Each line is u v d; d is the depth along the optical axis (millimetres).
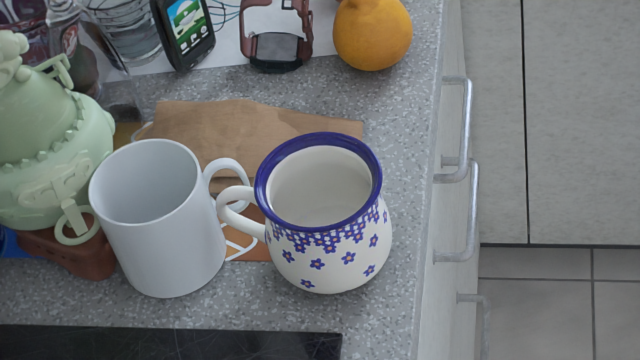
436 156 1216
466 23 1528
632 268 1935
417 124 981
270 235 851
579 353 1848
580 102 1613
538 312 1908
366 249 839
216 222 896
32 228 890
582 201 1776
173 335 874
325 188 906
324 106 1011
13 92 821
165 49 1039
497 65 1579
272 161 853
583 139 1670
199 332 872
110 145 891
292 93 1028
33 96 828
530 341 1875
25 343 891
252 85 1042
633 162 1694
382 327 856
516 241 1874
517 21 1514
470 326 1689
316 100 1017
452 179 1081
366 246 838
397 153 963
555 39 1530
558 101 1617
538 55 1556
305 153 864
